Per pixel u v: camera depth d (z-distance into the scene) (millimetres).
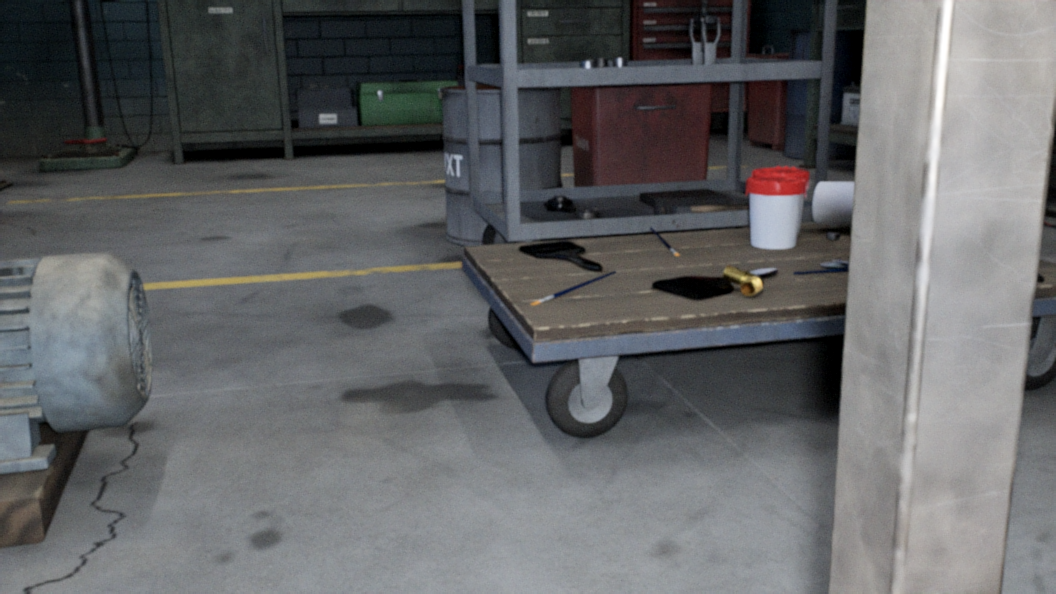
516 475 1381
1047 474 1358
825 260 1756
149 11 5397
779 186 1813
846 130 4126
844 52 4554
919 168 349
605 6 5302
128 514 1290
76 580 1135
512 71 2129
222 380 1793
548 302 1512
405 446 1487
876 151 374
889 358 376
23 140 5410
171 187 4198
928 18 338
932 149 343
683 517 1253
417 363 1866
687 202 2607
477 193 2680
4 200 3919
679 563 1145
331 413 1624
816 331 1478
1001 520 388
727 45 5627
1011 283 363
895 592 387
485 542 1200
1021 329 369
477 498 1315
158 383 1784
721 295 1534
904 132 356
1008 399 375
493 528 1234
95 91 5150
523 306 1492
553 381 1472
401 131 5214
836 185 1973
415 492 1335
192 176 4532
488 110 2769
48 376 1261
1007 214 355
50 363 1257
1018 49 340
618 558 1158
